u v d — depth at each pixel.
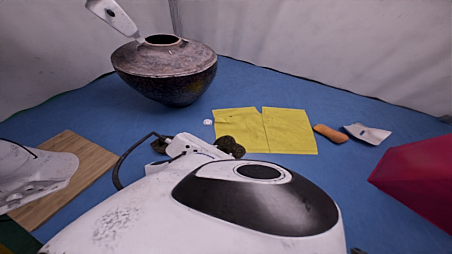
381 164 0.558
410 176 0.418
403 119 0.754
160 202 0.096
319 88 0.879
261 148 0.577
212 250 0.068
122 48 0.458
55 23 0.552
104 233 0.073
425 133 0.701
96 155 0.495
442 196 0.384
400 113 0.783
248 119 0.668
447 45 0.569
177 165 0.170
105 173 0.474
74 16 0.577
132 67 0.404
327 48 0.759
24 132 0.548
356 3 0.585
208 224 0.078
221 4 0.785
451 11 0.507
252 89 0.823
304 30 0.727
